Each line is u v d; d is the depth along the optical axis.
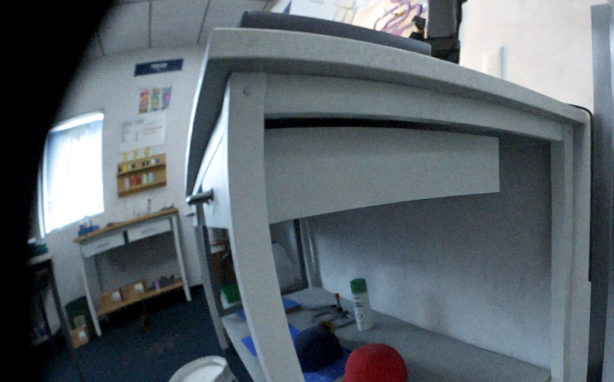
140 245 1.635
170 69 1.401
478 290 1.076
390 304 1.379
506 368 0.978
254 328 0.251
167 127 1.630
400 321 1.297
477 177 0.616
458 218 1.040
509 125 0.564
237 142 0.204
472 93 0.446
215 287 1.276
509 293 1.014
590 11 0.650
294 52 0.204
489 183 0.649
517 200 0.912
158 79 1.321
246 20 0.153
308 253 1.698
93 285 1.127
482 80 0.431
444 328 1.221
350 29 0.252
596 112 0.731
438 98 0.416
